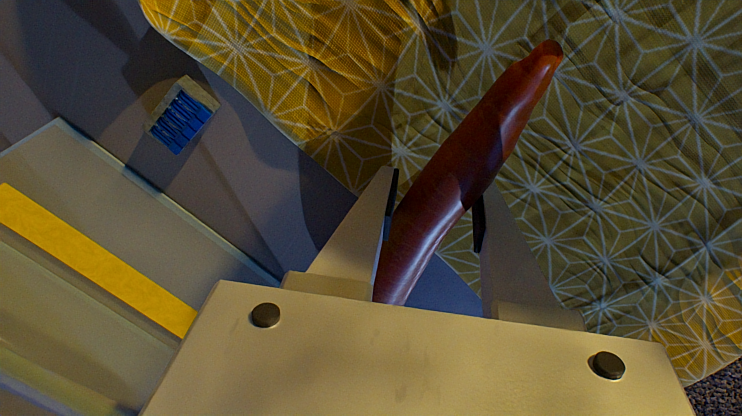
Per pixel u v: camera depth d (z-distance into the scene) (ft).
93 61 0.663
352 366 0.314
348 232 0.496
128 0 0.608
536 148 0.642
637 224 0.686
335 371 0.310
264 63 0.626
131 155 0.745
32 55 0.671
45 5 0.627
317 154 0.691
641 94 0.583
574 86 0.589
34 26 0.646
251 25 0.601
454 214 0.556
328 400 0.293
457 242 0.747
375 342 0.332
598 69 0.574
